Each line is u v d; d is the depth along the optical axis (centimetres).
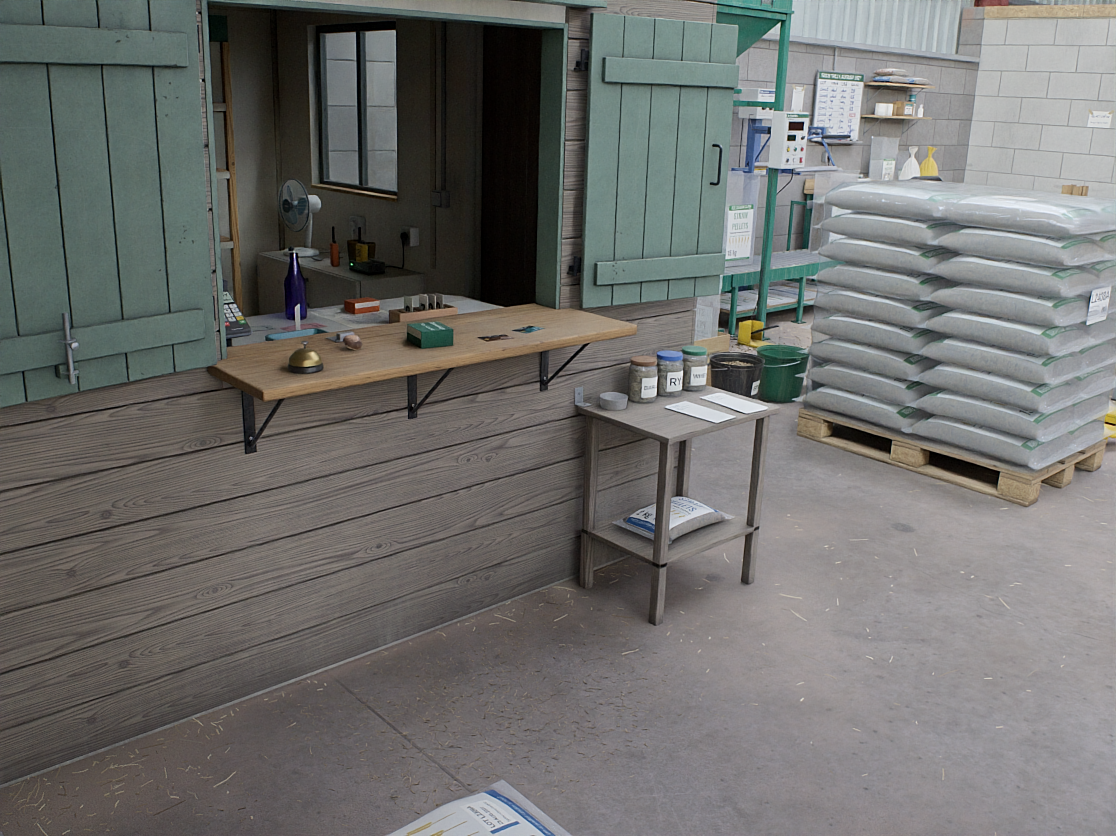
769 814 241.2
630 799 245.3
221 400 252.2
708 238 338.8
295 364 239.1
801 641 320.0
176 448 247.3
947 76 1000.3
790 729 274.7
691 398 345.2
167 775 247.2
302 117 526.6
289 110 535.5
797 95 850.1
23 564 229.1
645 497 370.5
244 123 534.5
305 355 239.4
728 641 318.9
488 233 438.0
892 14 970.4
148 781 244.7
